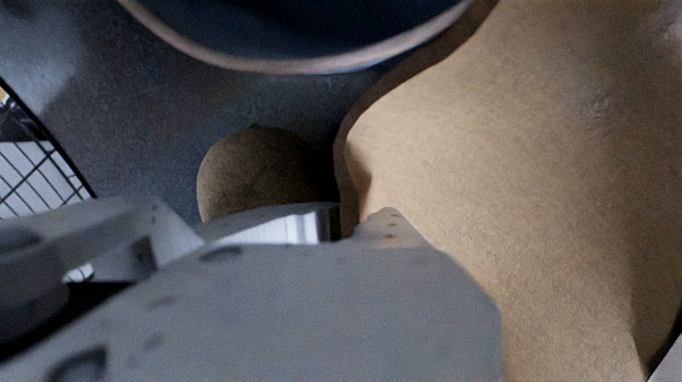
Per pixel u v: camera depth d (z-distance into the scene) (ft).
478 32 0.185
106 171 0.462
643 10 0.193
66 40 0.379
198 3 0.222
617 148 0.299
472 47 0.198
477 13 0.179
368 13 0.338
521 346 0.474
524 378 0.495
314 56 0.208
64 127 0.430
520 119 0.288
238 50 0.208
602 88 0.253
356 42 0.330
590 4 0.189
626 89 0.251
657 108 0.260
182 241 0.178
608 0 0.187
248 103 0.420
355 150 0.282
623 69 0.235
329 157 0.458
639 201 0.336
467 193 0.362
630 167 0.311
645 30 0.205
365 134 0.275
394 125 0.277
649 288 0.405
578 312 0.437
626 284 0.404
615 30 0.206
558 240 0.387
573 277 0.412
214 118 0.429
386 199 0.341
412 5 0.333
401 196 0.347
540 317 0.450
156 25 0.188
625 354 0.466
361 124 0.263
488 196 0.364
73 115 0.422
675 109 0.258
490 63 0.221
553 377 0.490
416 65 0.213
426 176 0.340
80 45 0.381
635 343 0.455
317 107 0.424
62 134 0.435
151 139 0.440
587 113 0.276
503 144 0.316
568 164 0.324
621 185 0.328
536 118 0.286
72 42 0.380
